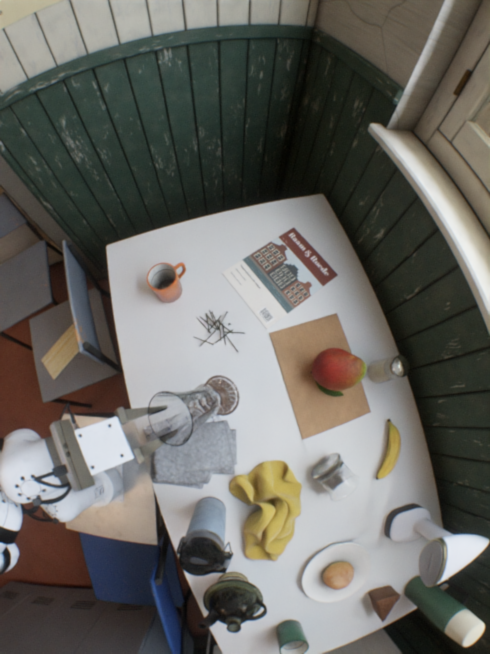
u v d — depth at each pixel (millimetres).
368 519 576
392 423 634
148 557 768
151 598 707
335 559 538
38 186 803
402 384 687
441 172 472
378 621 456
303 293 760
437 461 622
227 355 710
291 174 1131
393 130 509
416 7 229
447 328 534
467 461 497
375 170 613
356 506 590
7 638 415
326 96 661
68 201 940
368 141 588
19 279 1094
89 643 531
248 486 580
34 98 500
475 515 450
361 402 670
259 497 581
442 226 437
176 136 847
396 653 462
